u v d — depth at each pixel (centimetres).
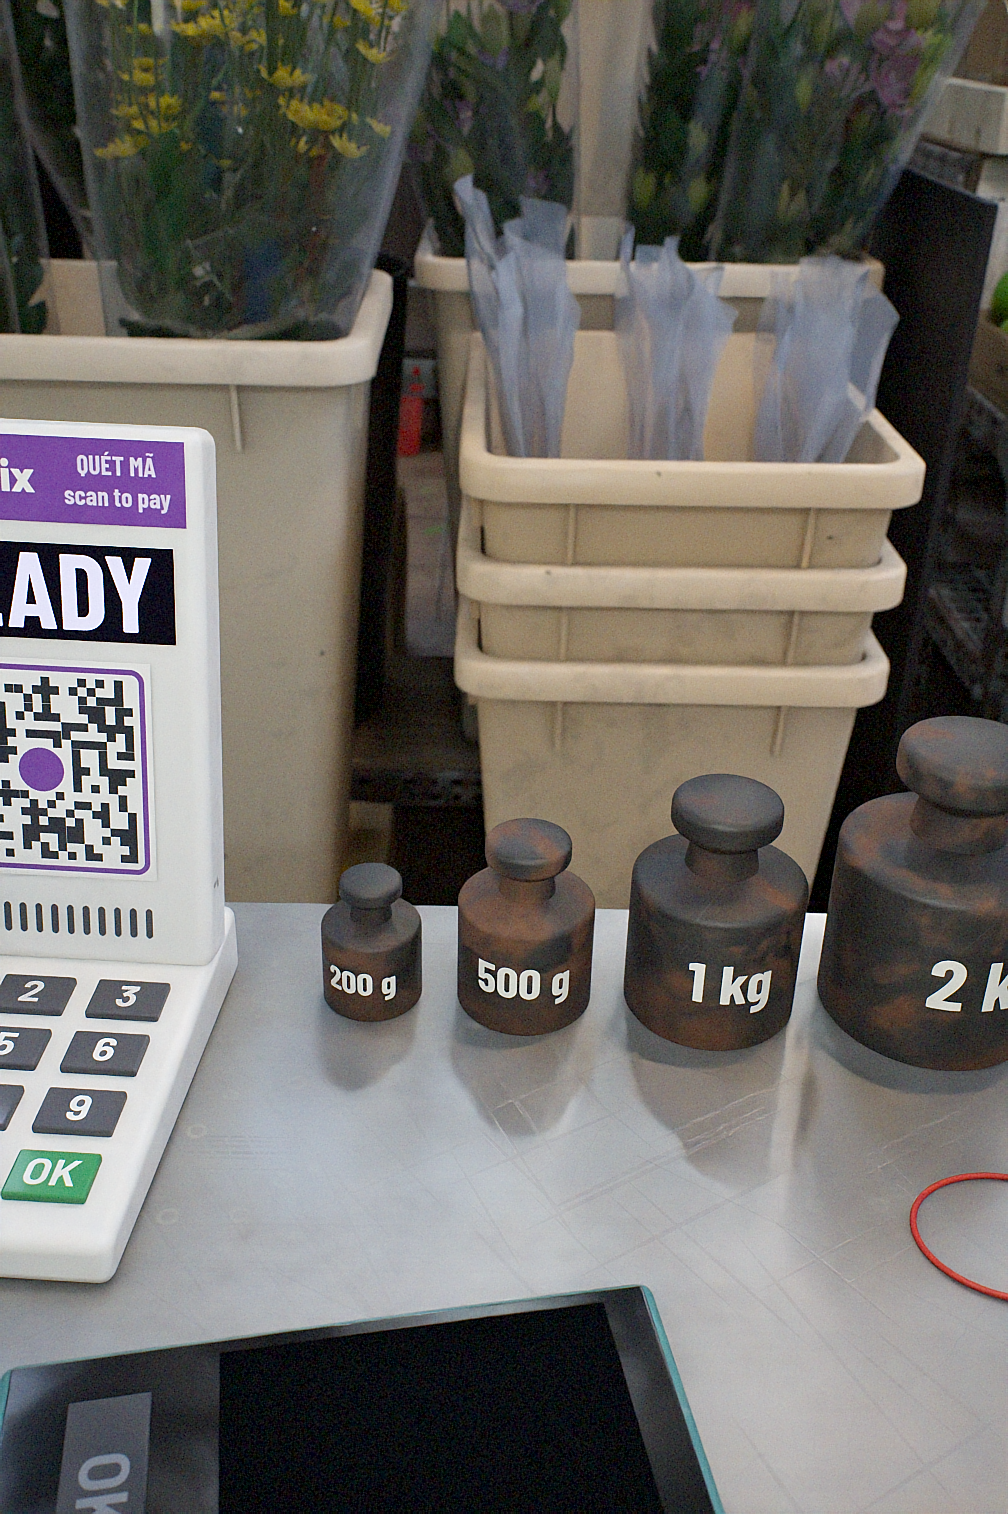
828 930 45.8
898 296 128.8
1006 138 146.9
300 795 108.9
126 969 44.0
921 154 170.1
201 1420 31.7
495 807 103.3
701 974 43.2
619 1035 45.2
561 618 94.5
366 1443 31.3
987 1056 43.8
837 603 93.0
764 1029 44.6
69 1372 32.7
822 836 105.1
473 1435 31.5
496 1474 30.7
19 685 41.8
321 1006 46.2
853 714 99.5
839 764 101.5
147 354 89.6
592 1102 42.5
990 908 41.2
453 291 125.5
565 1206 38.8
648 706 98.2
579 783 101.7
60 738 42.2
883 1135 41.5
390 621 177.4
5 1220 36.1
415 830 190.6
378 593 148.2
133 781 42.4
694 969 43.2
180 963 44.1
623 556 93.3
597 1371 33.0
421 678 165.3
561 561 93.5
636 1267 37.0
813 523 91.4
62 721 42.0
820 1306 36.1
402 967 45.0
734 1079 43.5
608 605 93.1
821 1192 39.5
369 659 150.6
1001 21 152.5
